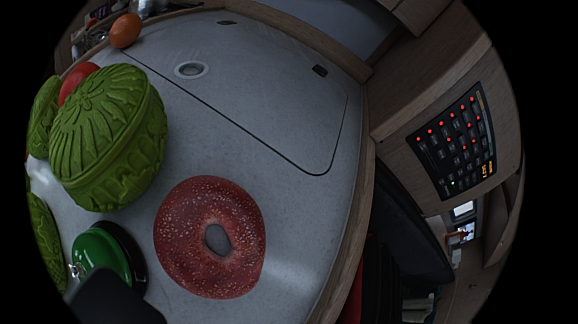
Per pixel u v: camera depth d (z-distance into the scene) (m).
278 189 0.149
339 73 0.368
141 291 0.057
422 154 0.209
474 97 0.070
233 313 0.085
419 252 0.343
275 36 0.332
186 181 0.098
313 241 0.139
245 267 0.090
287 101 0.210
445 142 0.160
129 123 0.056
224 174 0.134
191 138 0.135
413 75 0.163
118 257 0.052
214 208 0.097
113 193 0.057
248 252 0.096
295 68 0.270
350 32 0.354
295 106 0.212
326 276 0.127
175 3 0.303
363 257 0.128
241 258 0.093
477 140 0.100
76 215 0.050
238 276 0.086
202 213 0.092
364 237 0.140
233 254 0.096
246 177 0.141
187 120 0.140
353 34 0.355
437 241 0.329
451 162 0.170
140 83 0.062
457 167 0.164
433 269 0.402
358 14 0.286
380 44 0.330
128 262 0.063
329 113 0.241
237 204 0.103
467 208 0.488
